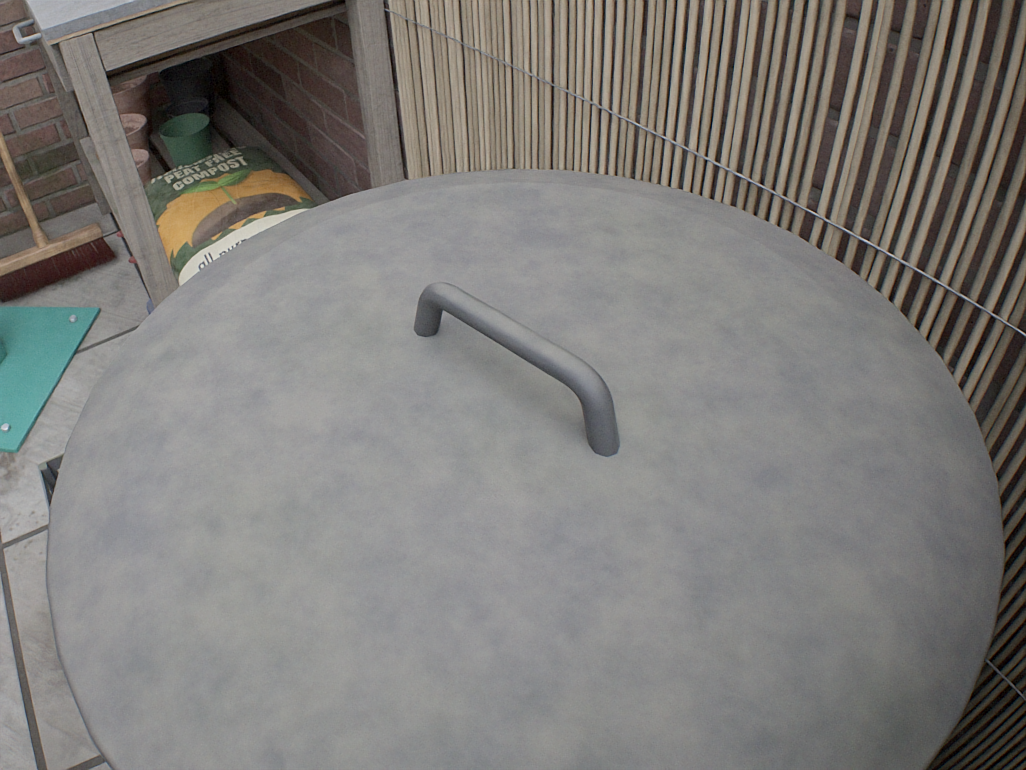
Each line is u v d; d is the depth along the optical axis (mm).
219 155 1622
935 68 419
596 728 235
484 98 950
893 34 458
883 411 315
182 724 266
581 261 440
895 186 481
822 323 367
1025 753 416
